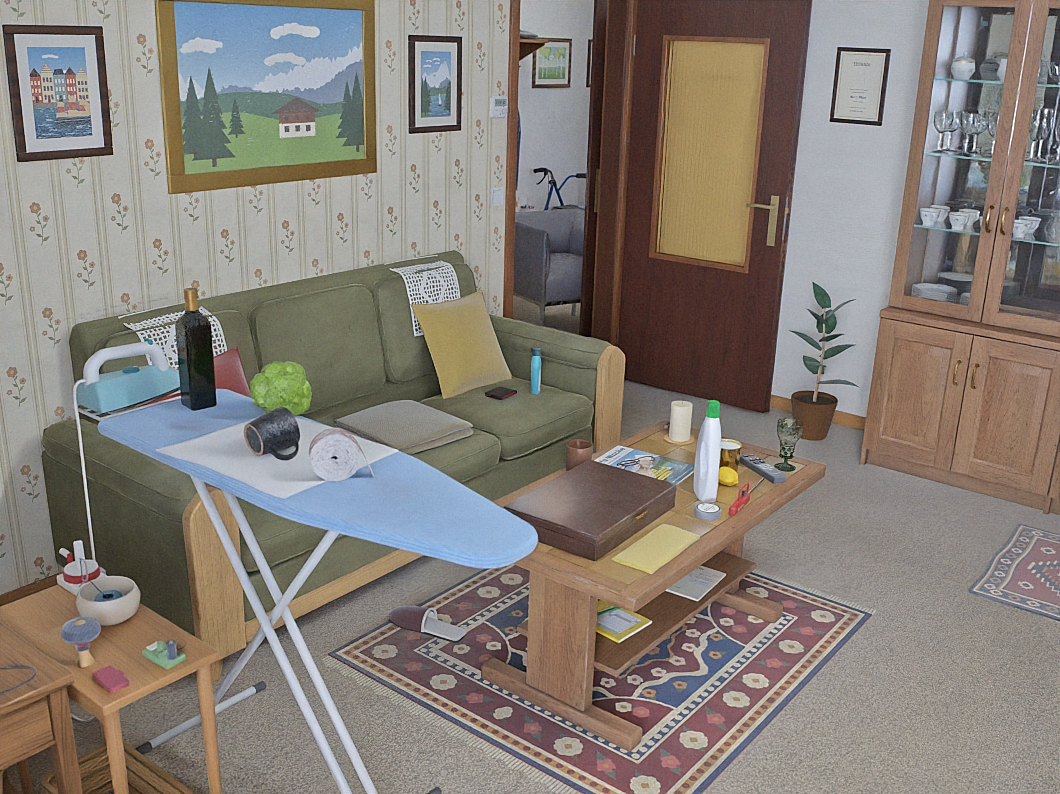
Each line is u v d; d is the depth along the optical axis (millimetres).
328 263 3981
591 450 3066
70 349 3181
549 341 4247
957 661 3155
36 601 2253
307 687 2933
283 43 3574
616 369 4171
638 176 5337
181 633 2155
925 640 3266
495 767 2634
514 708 2862
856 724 2844
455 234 4512
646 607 3032
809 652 3173
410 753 2675
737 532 2810
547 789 2561
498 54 4465
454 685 2956
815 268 5048
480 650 3132
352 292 3855
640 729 2713
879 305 4892
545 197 7995
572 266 6259
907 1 4479
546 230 6585
